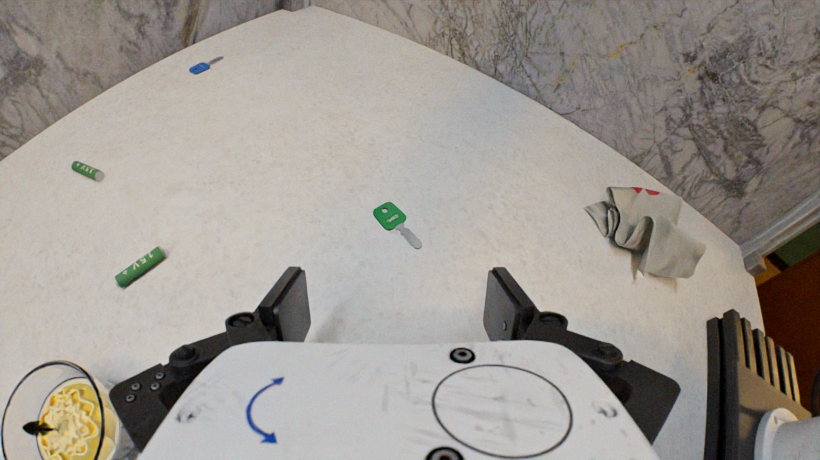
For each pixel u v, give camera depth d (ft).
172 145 0.866
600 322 0.863
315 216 0.850
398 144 1.082
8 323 0.445
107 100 0.908
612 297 0.926
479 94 1.407
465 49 1.502
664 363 0.826
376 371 0.217
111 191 0.722
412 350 0.251
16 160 0.665
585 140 1.427
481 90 1.434
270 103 1.068
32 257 0.546
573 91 1.383
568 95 1.410
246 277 0.709
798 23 0.655
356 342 0.691
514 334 0.368
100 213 0.677
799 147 0.900
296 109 1.077
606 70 1.233
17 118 0.648
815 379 0.528
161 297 0.621
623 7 1.014
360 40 1.482
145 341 0.556
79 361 0.478
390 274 0.807
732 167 1.155
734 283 1.153
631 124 1.332
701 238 1.266
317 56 1.313
